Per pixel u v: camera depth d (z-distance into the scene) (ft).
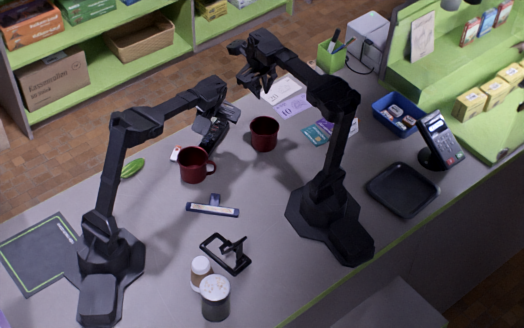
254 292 6.012
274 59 5.935
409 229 6.498
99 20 11.097
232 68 12.673
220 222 6.489
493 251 9.131
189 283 6.052
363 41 7.817
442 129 6.843
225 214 6.510
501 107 7.512
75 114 11.791
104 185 5.615
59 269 6.099
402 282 7.068
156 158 6.985
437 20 7.673
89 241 5.950
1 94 11.434
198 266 5.757
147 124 5.482
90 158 11.157
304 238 6.397
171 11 12.503
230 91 12.272
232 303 5.936
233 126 7.308
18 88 11.060
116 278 6.019
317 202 6.282
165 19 12.469
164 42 12.374
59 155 11.180
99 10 11.097
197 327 5.781
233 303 5.936
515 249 9.902
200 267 5.751
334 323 6.744
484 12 7.740
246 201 6.659
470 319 9.465
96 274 5.868
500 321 9.460
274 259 6.238
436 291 8.512
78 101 11.565
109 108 11.908
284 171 6.920
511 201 8.173
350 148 7.149
